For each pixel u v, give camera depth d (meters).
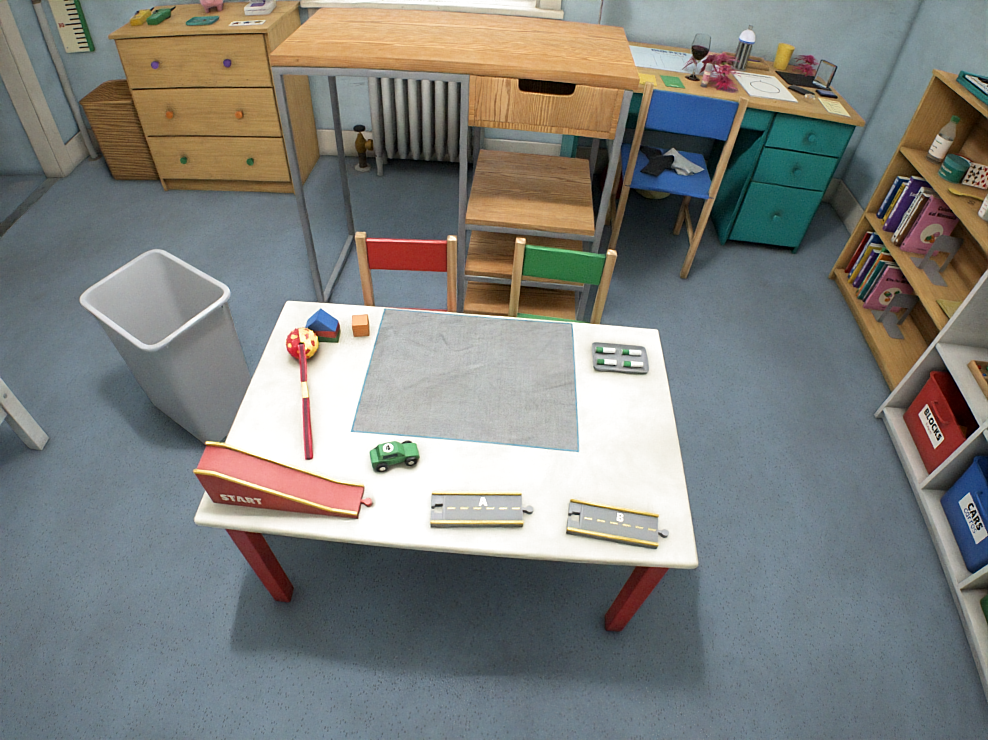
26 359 2.004
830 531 1.698
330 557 1.583
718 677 1.406
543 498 1.155
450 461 1.203
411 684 1.372
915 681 1.386
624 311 2.326
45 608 1.410
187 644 1.393
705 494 1.774
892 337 2.217
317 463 1.183
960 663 1.413
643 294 2.404
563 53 1.582
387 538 1.082
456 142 2.781
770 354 2.206
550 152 2.987
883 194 2.206
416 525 1.103
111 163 2.793
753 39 2.251
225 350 1.646
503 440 1.244
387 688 1.362
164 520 1.620
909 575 1.599
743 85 2.221
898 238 2.097
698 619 1.509
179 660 1.364
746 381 2.103
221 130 2.525
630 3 2.405
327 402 1.290
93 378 1.961
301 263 2.436
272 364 1.357
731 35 2.462
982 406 1.528
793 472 1.841
